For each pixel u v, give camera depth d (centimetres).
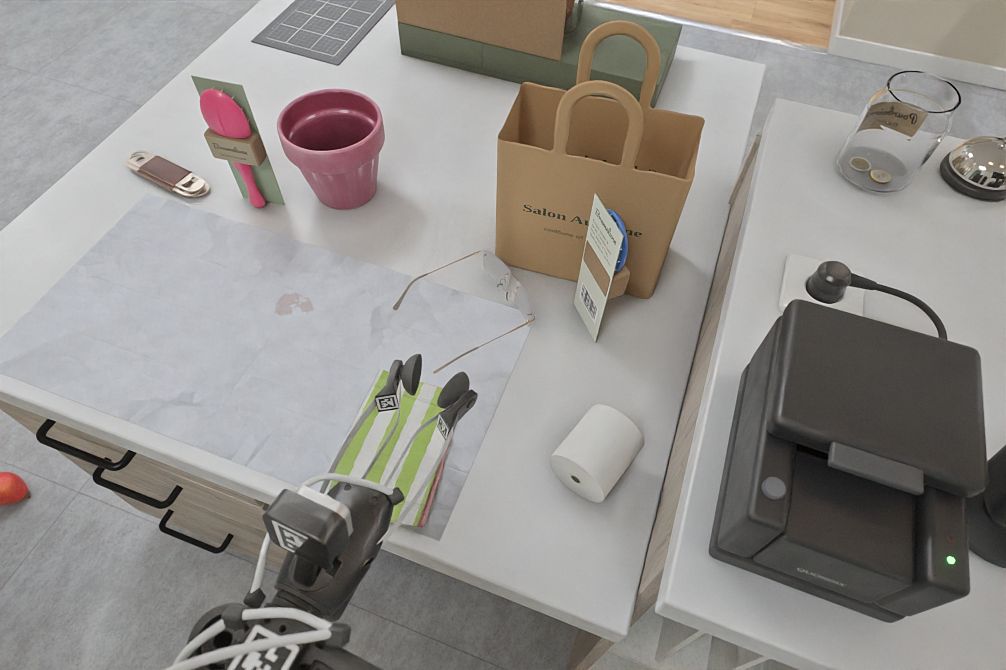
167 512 118.6
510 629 132.7
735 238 80.6
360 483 50.9
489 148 104.0
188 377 78.8
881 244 73.0
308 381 78.9
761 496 45.0
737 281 69.5
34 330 82.0
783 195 77.2
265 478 71.9
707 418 60.1
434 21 110.3
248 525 103.6
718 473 57.1
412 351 81.7
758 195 77.1
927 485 45.1
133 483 110.0
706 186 100.2
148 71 234.3
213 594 135.1
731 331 65.8
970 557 53.6
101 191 96.1
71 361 79.6
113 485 96.7
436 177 99.9
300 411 76.6
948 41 235.2
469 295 87.0
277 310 84.8
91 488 147.2
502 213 81.9
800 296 67.7
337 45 118.3
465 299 86.6
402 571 138.6
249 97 109.5
